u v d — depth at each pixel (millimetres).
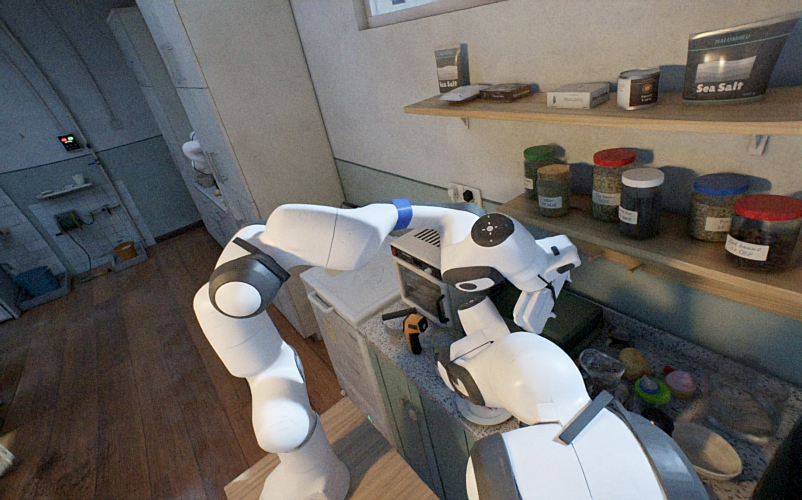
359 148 2229
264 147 2279
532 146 1307
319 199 2558
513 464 416
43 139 4205
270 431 767
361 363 1788
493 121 1391
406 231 2196
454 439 1266
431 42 1472
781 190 877
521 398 478
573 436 423
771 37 729
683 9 874
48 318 3881
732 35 756
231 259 664
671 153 998
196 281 3962
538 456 415
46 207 4345
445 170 1706
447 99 1275
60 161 4311
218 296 640
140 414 2572
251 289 641
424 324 1306
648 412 907
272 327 810
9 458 2452
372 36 1730
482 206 1615
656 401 1004
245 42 2092
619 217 994
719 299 1057
